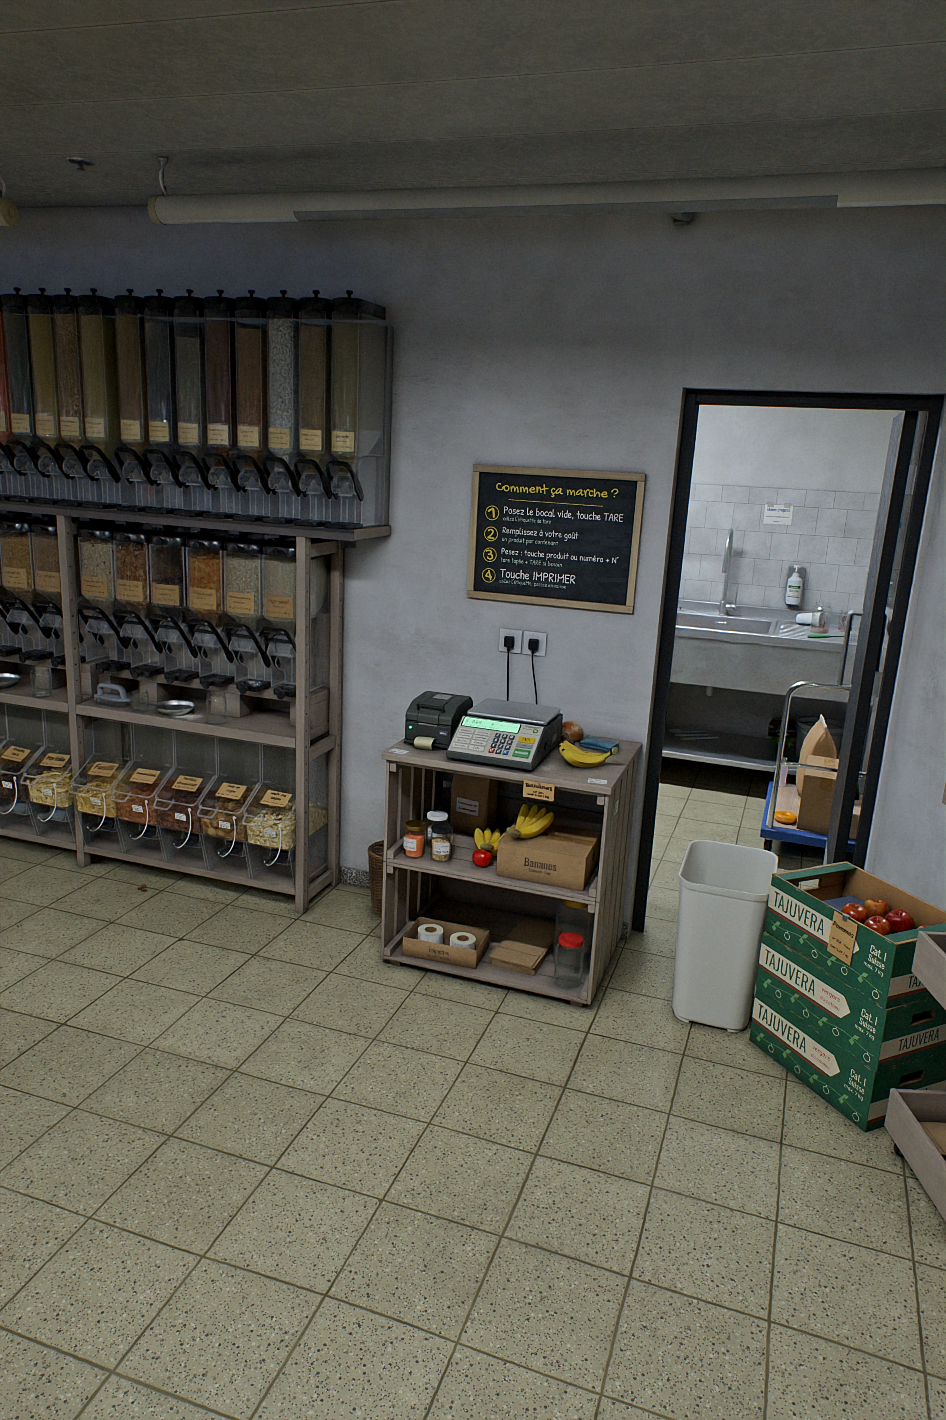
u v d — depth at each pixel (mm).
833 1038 2827
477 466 3502
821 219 2999
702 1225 2388
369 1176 2487
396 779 3372
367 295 3508
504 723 3259
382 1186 2456
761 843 4774
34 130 2848
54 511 3770
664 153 2731
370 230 3452
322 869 4026
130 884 4009
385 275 3471
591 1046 3073
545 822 3311
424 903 3816
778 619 5682
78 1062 2877
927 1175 2458
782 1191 2513
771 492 5557
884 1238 2383
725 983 3141
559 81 2243
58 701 3986
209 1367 1969
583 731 3620
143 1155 2524
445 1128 2673
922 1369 2050
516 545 3532
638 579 3426
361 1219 2351
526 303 3336
